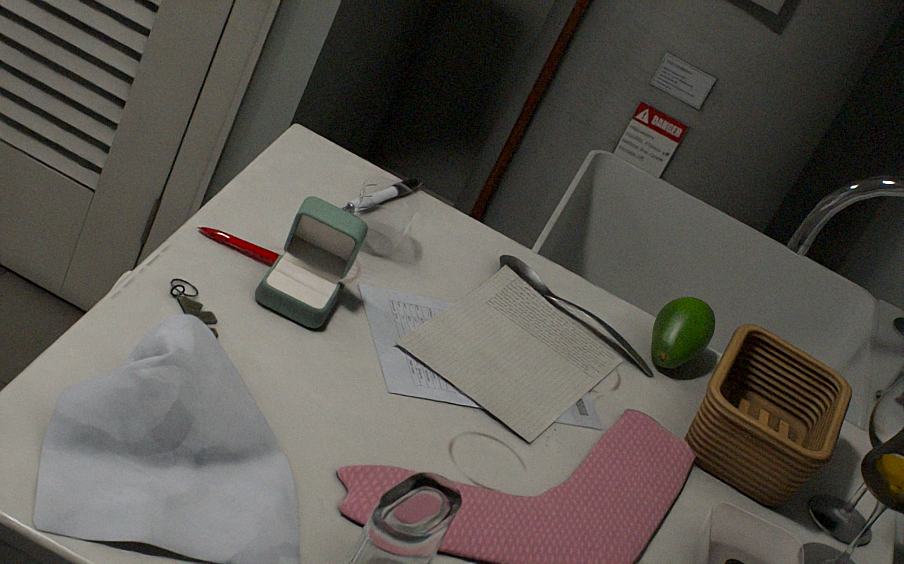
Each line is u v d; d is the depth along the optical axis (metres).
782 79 2.622
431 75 3.432
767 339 1.529
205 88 2.579
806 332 2.211
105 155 2.717
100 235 2.774
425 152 3.515
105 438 1.132
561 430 1.394
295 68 2.529
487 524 1.235
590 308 1.583
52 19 2.632
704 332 1.539
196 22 2.544
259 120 2.587
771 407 1.549
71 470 1.111
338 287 1.392
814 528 1.431
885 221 3.104
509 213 2.879
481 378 1.405
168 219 2.705
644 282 2.245
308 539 1.155
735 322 2.233
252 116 2.588
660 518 1.339
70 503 1.082
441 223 1.598
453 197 3.543
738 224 2.177
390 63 3.193
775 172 2.768
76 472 1.111
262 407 1.254
